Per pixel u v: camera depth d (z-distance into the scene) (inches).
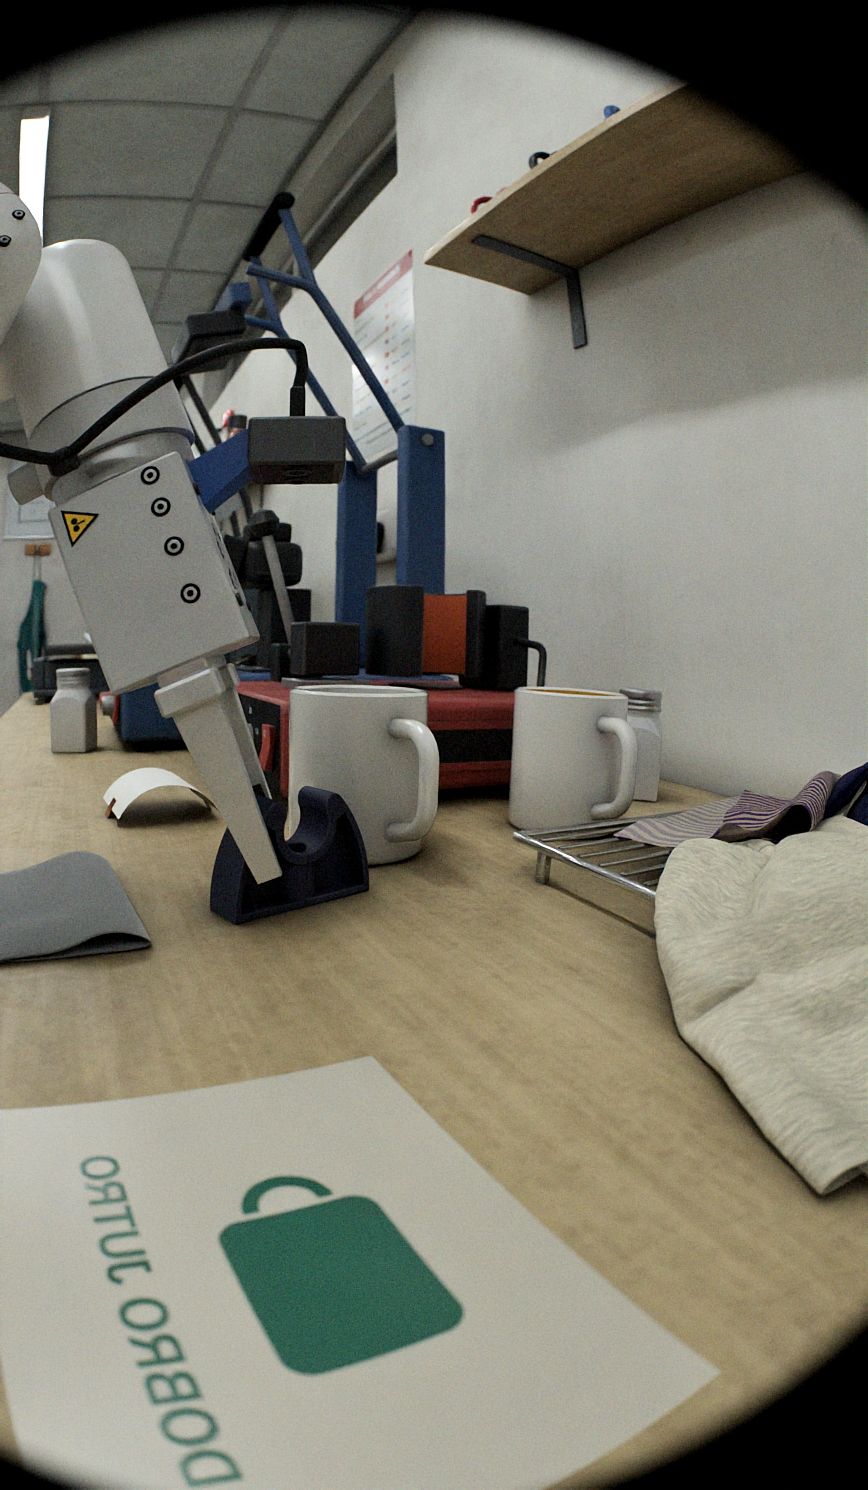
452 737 21.52
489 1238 5.02
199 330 30.61
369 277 49.86
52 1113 6.53
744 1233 4.43
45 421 10.32
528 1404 3.08
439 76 33.46
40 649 193.72
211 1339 3.81
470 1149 6.34
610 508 28.84
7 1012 8.55
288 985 10.08
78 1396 2.98
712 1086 6.94
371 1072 7.85
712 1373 2.93
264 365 80.35
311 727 15.49
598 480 29.30
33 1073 7.23
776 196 15.01
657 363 24.26
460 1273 4.60
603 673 30.54
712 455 22.69
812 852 9.08
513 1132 6.58
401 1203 5.56
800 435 18.47
